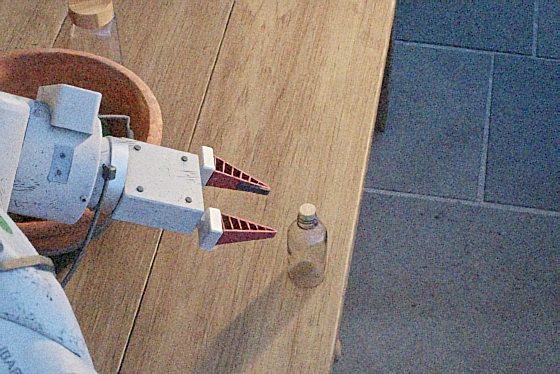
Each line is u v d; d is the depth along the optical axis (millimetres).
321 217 1233
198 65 1385
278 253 1202
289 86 1362
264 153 1293
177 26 1431
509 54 2655
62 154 973
